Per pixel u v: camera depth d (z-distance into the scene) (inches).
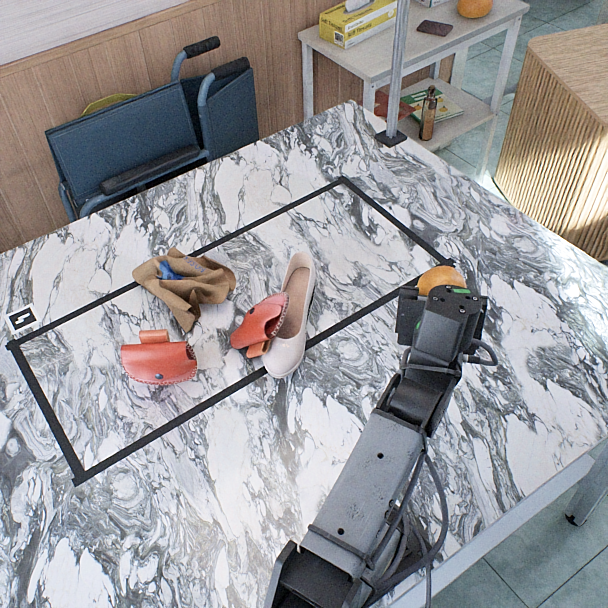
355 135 67.47
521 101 95.10
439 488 29.07
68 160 65.73
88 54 68.58
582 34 91.14
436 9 83.30
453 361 29.93
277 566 24.19
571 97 82.90
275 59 82.83
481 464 42.36
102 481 43.23
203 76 72.50
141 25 69.85
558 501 71.96
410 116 94.21
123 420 46.25
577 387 45.77
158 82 75.23
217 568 39.01
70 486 43.15
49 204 76.76
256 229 58.82
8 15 62.38
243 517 40.97
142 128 68.41
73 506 42.21
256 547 39.68
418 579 37.91
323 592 24.14
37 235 78.42
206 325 51.63
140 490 42.63
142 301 53.79
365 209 59.68
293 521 40.60
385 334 49.89
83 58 68.53
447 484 41.59
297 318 50.09
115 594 38.43
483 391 45.99
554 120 87.42
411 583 37.79
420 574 38.09
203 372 48.59
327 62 88.14
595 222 88.14
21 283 56.09
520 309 50.71
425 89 98.63
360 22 77.41
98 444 45.10
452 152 114.60
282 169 64.46
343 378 47.44
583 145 82.31
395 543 32.56
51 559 40.05
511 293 51.85
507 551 68.75
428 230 57.28
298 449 43.85
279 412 45.86
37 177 73.76
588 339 48.43
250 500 41.68
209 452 44.13
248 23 77.40
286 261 55.85
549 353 47.81
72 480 43.42
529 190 97.06
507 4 82.77
